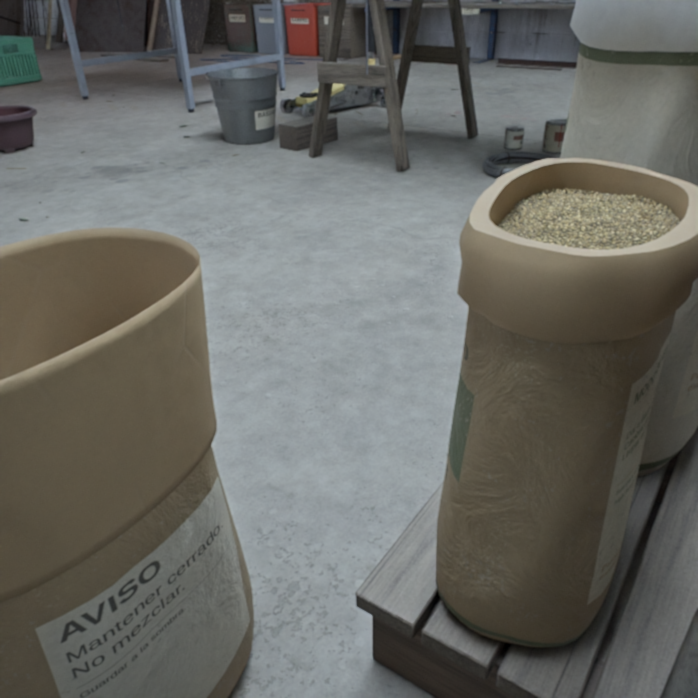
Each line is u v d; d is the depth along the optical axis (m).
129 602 0.480
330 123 2.778
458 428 0.507
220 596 0.581
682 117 0.537
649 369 0.439
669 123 0.542
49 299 0.547
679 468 0.766
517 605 0.521
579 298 0.377
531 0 4.880
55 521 0.400
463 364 0.485
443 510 0.549
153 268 0.549
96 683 0.478
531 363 0.416
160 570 0.500
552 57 4.974
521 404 0.433
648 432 0.691
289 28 5.648
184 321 0.451
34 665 0.444
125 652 0.490
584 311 0.381
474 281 0.422
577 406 0.425
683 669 0.275
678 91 0.529
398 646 0.657
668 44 0.514
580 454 0.439
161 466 0.465
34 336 0.548
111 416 0.406
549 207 0.504
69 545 0.415
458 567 0.544
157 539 0.488
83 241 0.542
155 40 6.147
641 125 0.557
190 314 0.458
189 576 0.533
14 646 0.430
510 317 0.403
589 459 0.442
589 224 0.465
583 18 0.553
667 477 0.864
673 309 0.394
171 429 0.465
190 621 0.549
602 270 0.367
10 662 0.435
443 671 0.631
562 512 0.460
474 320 0.450
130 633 0.489
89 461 0.403
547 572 0.493
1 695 0.446
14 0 7.183
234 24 5.957
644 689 0.534
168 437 0.464
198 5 5.991
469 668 0.569
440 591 0.591
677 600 0.607
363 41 5.508
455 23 2.608
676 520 0.695
